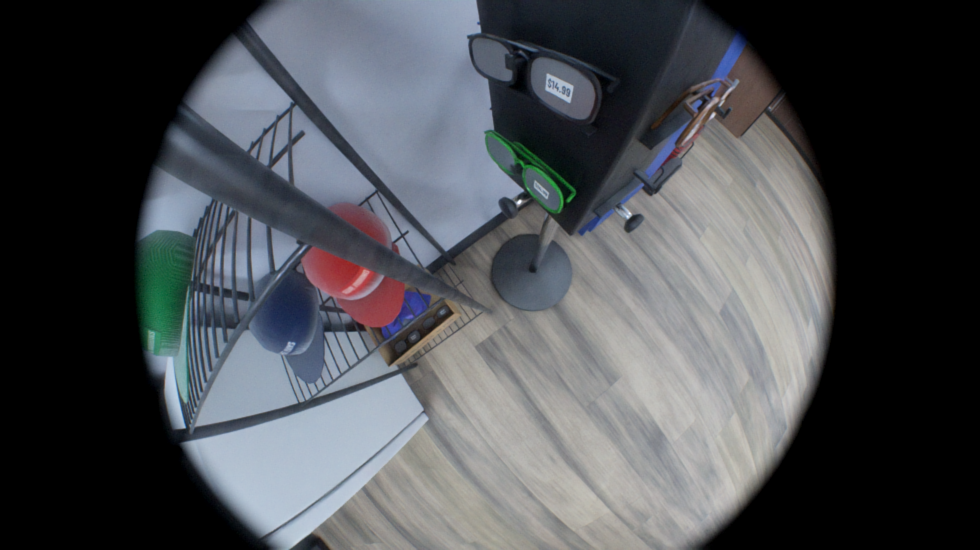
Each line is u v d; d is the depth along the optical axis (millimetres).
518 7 77
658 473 575
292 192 62
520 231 988
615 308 836
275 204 55
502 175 689
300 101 167
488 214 865
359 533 619
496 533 599
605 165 137
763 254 729
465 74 311
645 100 75
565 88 92
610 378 762
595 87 76
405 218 571
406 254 723
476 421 791
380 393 649
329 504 218
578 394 766
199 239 132
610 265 887
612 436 687
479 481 706
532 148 202
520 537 577
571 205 216
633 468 616
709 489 438
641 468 607
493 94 181
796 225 677
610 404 731
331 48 151
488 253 981
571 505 608
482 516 642
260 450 189
